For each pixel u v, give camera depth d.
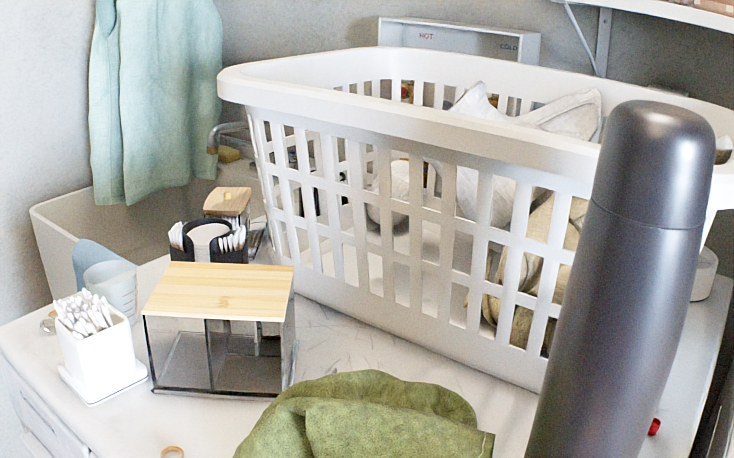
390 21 1.130
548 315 0.514
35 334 0.613
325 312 0.695
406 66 0.883
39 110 1.251
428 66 0.873
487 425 0.524
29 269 1.333
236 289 0.550
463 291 0.742
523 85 0.793
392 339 0.649
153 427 0.500
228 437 0.498
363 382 0.525
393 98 0.894
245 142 1.503
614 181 0.299
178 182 1.398
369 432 0.445
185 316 0.510
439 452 0.434
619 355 0.315
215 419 0.518
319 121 0.580
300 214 0.921
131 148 1.249
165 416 0.515
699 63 0.884
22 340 0.599
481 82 0.618
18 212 1.273
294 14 1.378
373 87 0.876
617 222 0.301
